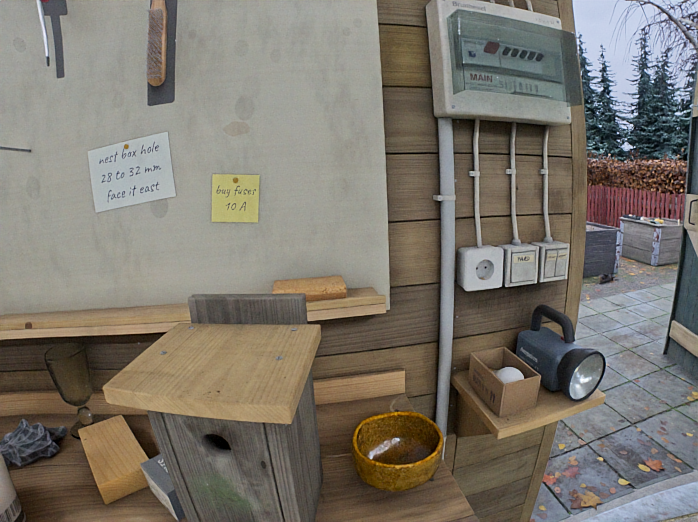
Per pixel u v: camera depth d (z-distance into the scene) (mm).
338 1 563
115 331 524
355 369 730
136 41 518
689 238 2008
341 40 579
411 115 649
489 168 693
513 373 620
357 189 636
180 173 581
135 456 489
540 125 693
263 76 572
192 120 567
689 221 1924
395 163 662
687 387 1854
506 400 592
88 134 536
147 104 546
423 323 735
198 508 369
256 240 625
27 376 616
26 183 528
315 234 639
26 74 491
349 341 716
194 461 351
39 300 572
